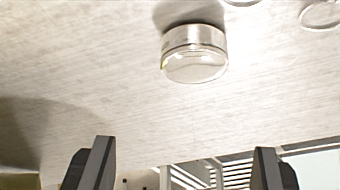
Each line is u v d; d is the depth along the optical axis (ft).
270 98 1.120
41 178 1.649
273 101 1.135
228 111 1.181
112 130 1.272
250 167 10.689
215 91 1.079
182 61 0.816
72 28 0.840
